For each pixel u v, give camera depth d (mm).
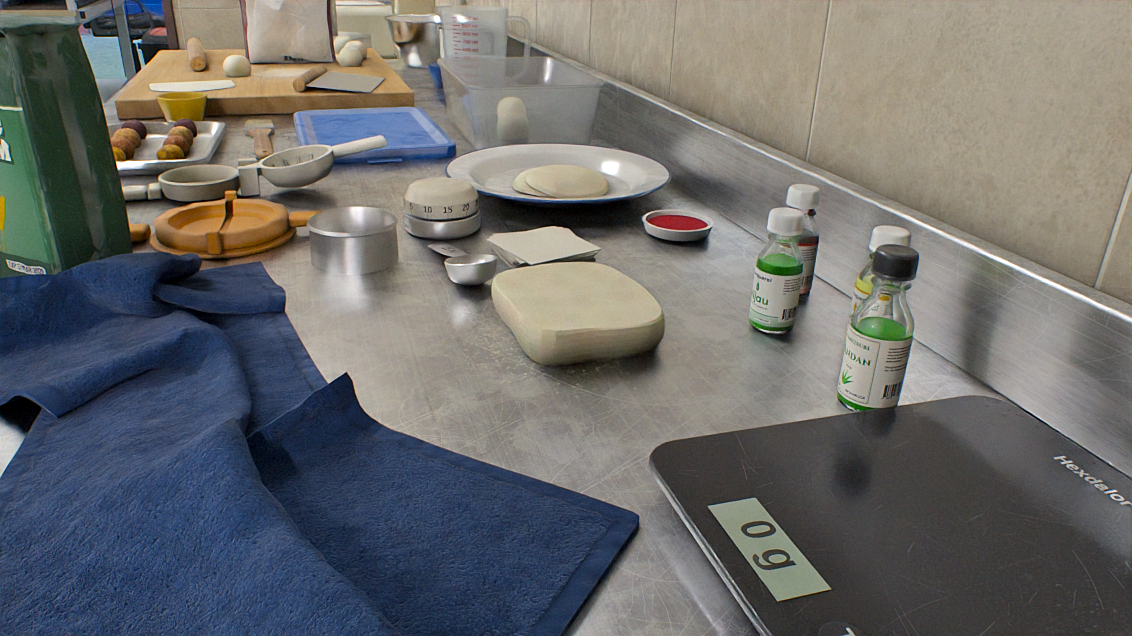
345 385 429
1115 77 445
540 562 352
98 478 379
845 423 433
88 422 437
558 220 794
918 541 348
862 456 406
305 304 599
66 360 504
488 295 623
